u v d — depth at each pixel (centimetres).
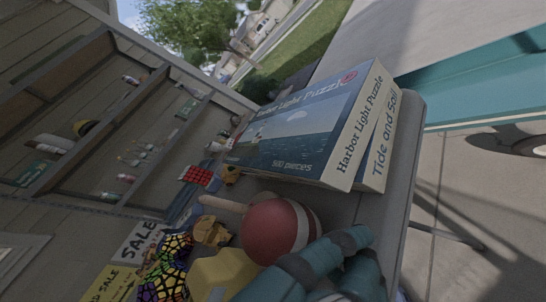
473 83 63.5
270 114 33.1
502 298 47.5
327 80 24.2
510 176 59.5
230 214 38.5
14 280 115.5
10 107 105.4
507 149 64.0
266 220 16.5
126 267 142.8
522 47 56.2
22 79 100.0
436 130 61.2
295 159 18.3
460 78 68.1
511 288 47.4
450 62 67.2
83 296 130.4
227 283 17.9
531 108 42.6
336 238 10.4
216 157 163.3
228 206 25.8
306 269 8.5
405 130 20.8
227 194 46.0
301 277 8.2
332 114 18.4
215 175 58.0
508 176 59.9
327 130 17.3
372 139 18.1
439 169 75.2
